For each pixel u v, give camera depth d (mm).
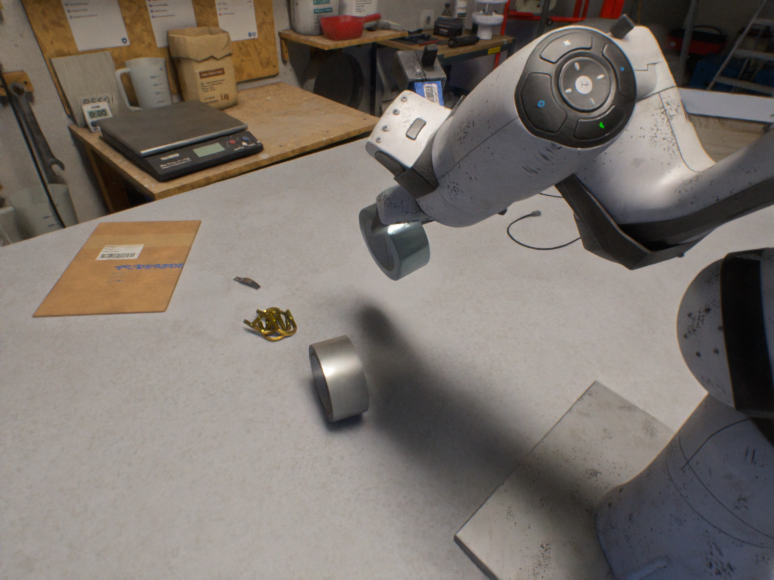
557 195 1164
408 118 384
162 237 935
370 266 894
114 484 537
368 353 715
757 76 4305
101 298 783
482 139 285
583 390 676
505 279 879
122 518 508
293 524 511
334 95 1994
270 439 592
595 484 546
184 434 592
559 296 846
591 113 253
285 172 1203
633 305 834
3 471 544
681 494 394
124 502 522
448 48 1965
